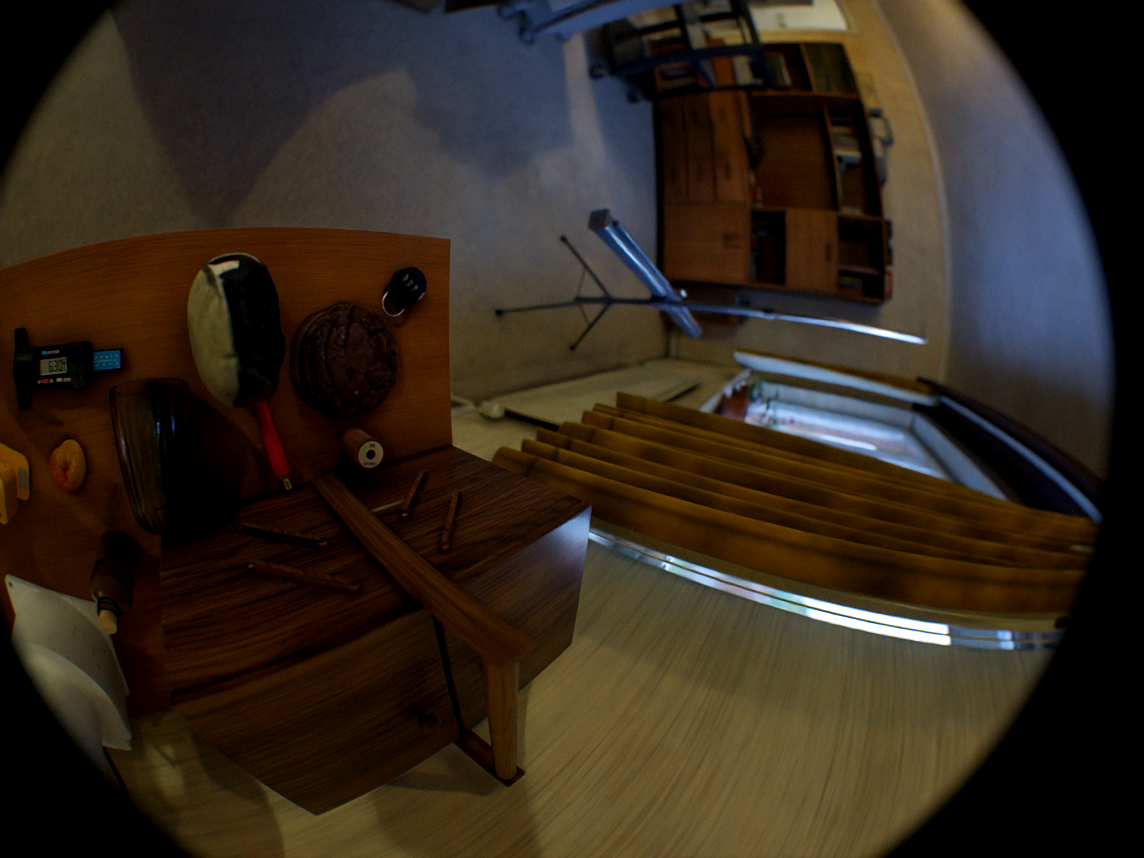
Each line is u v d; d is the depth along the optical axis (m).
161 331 0.163
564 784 0.190
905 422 1.476
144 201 0.412
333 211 0.855
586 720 0.266
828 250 1.756
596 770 0.204
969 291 1.045
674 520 0.364
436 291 0.360
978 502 0.224
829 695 0.217
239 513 0.210
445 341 0.381
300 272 0.247
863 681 0.211
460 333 1.324
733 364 2.711
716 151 2.010
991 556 0.138
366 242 0.288
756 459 0.477
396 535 0.208
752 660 0.310
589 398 1.355
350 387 0.291
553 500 0.291
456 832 0.131
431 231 1.133
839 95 1.287
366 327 0.295
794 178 1.998
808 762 0.145
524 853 0.114
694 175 2.173
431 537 0.228
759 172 2.174
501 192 1.328
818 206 1.938
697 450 0.544
